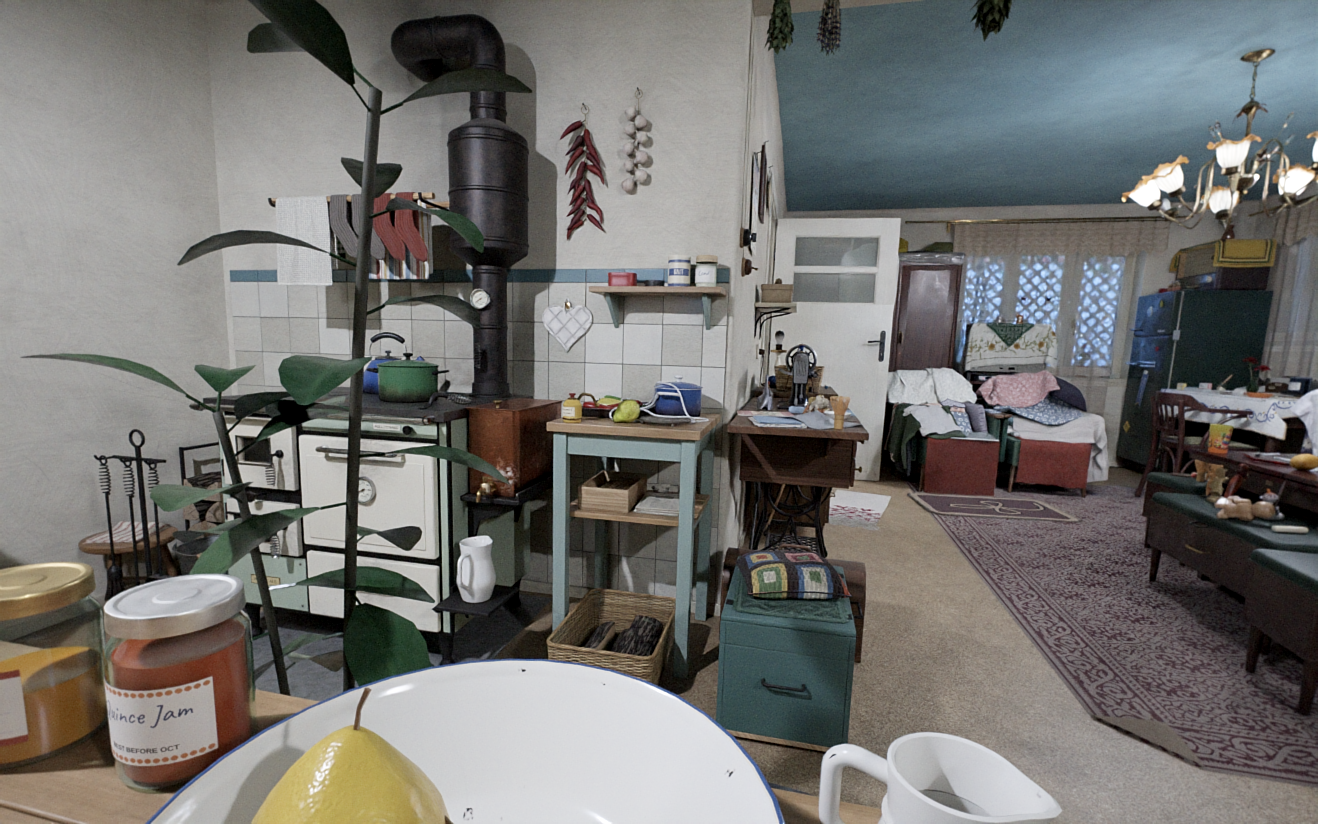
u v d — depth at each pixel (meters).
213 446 2.749
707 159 2.185
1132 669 2.054
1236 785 1.516
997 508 4.122
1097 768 1.565
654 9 2.160
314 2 0.635
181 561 2.196
